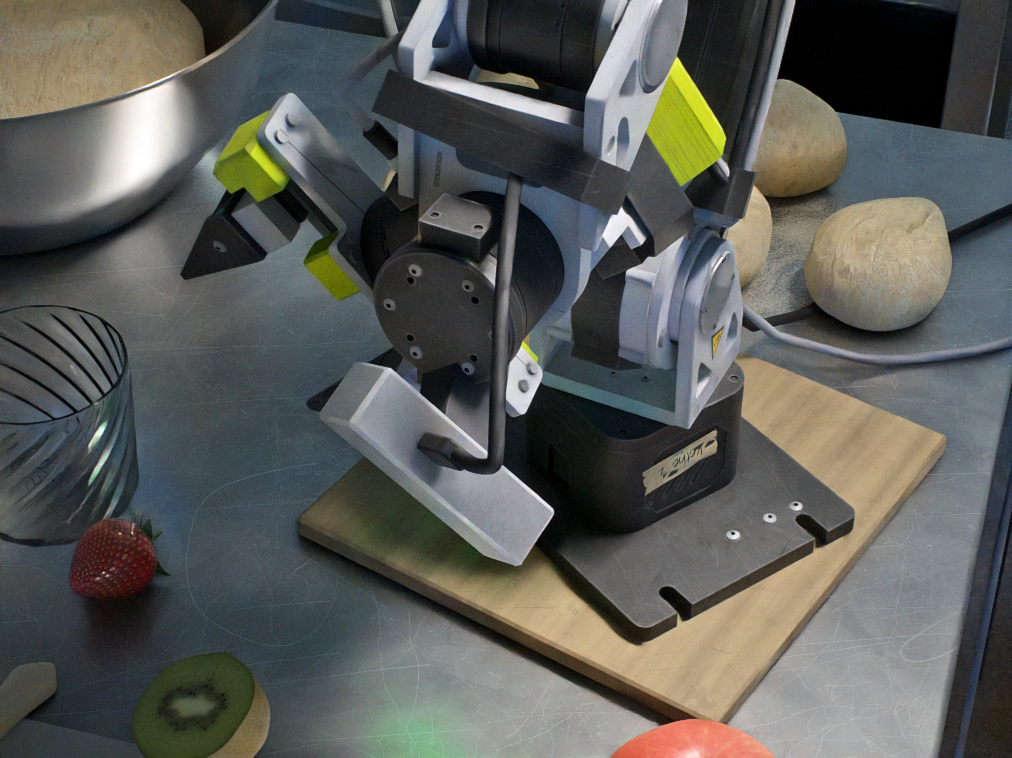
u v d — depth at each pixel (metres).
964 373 1.194
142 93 1.159
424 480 0.821
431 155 0.858
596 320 0.998
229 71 1.210
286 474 1.131
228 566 1.083
